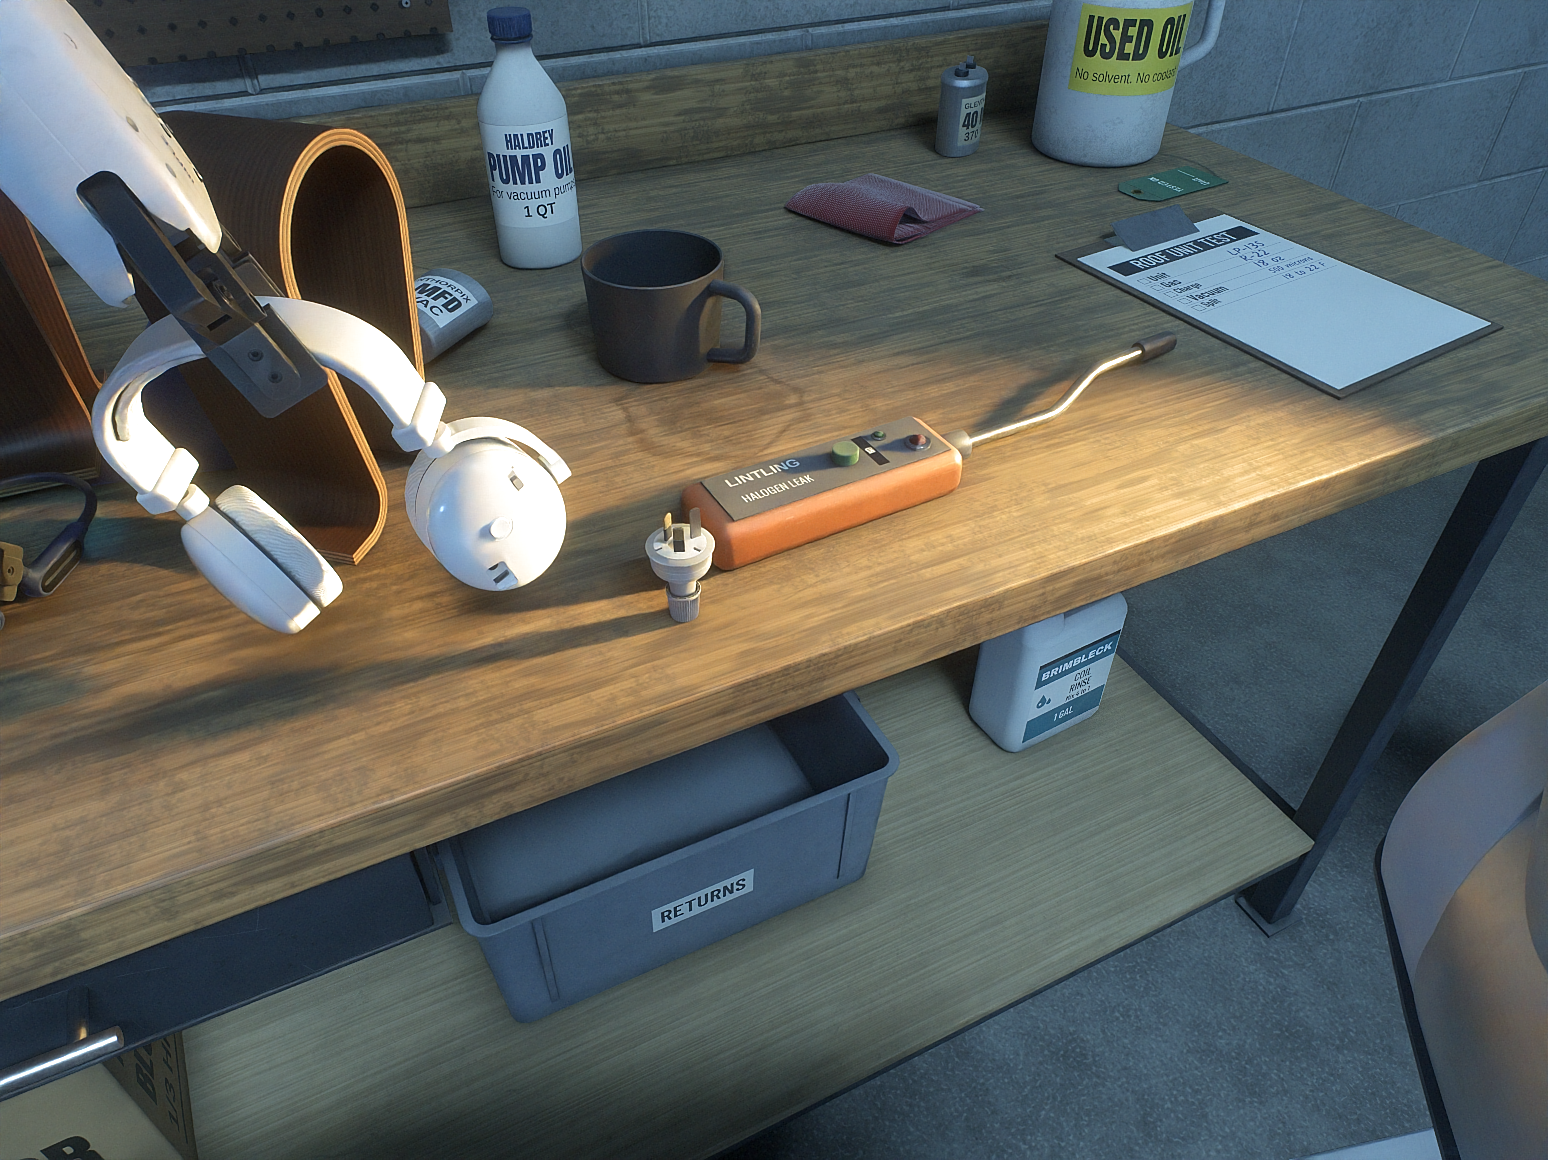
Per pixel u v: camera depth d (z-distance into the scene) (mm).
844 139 1302
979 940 1252
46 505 725
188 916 521
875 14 1274
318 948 649
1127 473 760
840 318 941
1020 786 1426
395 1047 1152
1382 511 2234
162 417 807
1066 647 1362
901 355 890
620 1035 1163
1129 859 1339
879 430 733
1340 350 891
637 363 838
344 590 660
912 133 1321
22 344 699
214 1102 1107
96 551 688
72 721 577
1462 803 200
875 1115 1294
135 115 371
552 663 612
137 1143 966
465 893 1055
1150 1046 1360
